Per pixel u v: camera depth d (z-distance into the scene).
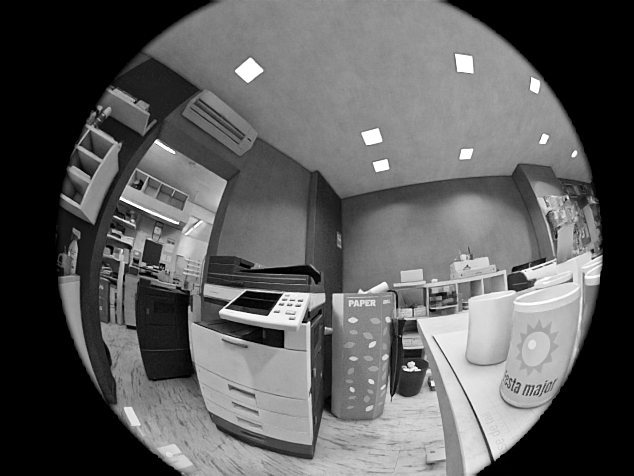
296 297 0.571
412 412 0.606
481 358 0.099
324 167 2.210
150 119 0.352
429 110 1.068
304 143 1.753
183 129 0.694
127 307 0.832
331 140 1.713
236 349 0.480
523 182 1.111
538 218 0.906
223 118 0.935
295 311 0.470
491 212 1.634
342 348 0.881
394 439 0.372
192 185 2.208
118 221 0.992
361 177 2.410
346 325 0.924
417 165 1.987
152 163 1.293
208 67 0.457
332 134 1.620
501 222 1.506
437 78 0.646
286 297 0.570
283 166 1.866
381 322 0.886
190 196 2.527
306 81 0.927
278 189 1.749
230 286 0.694
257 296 0.564
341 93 1.072
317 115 1.349
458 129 1.161
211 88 0.720
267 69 0.726
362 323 0.909
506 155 1.109
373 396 0.713
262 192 1.562
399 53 0.519
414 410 0.623
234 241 1.244
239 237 1.290
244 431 0.325
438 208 2.136
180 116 0.614
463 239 1.831
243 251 1.300
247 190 1.415
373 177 2.389
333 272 2.303
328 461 0.248
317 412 0.545
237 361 0.462
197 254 5.232
